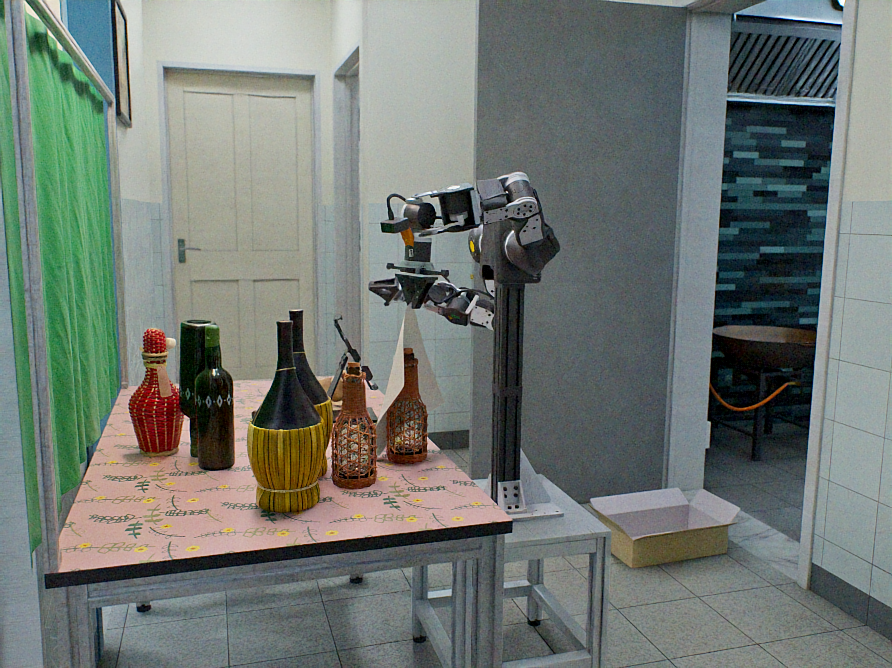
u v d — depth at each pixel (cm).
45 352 112.8
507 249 185.0
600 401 337.8
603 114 319.1
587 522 200.4
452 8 388.2
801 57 412.2
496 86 306.3
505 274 193.4
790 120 453.0
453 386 417.3
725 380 466.2
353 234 503.5
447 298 219.0
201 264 496.6
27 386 120.8
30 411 122.0
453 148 398.6
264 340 516.1
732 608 253.0
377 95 383.9
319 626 239.4
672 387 350.1
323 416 155.7
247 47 475.7
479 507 144.0
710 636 235.9
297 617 244.6
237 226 499.5
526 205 163.8
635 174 326.5
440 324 410.2
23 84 106.0
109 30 292.8
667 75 323.6
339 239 501.4
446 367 414.7
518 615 247.2
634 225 329.7
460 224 163.6
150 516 138.2
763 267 462.3
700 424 358.2
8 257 109.6
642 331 338.0
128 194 345.6
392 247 397.0
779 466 398.1
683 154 335.8
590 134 318.9
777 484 371.2
